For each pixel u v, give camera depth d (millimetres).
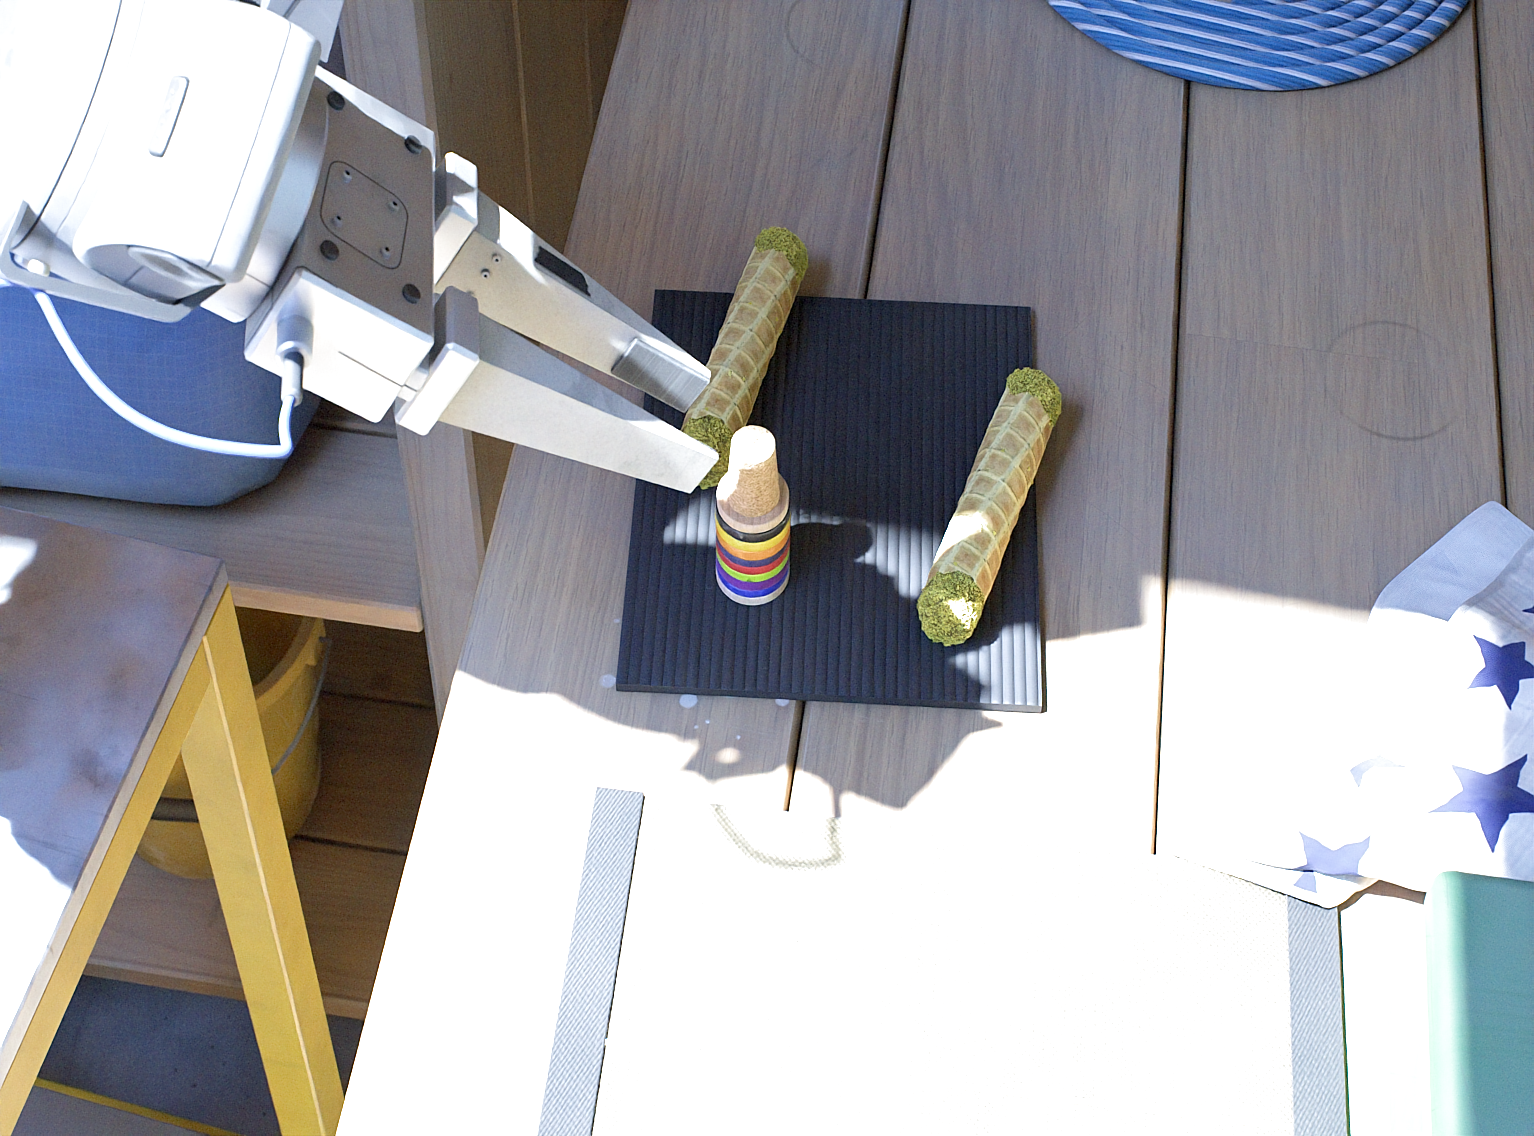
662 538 1023
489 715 975
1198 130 1182
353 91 760
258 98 641
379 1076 881
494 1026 893
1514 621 992
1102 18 1221
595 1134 864
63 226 678
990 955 908
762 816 944
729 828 940
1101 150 1173
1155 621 1005
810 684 978
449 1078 880
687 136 1178
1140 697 982
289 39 645
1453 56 1215
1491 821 909
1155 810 953
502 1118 871
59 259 691
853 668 983
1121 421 1070
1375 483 1049
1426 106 1193
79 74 660
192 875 1836
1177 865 931
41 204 672
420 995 900
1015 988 900
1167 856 935
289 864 1444
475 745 967
